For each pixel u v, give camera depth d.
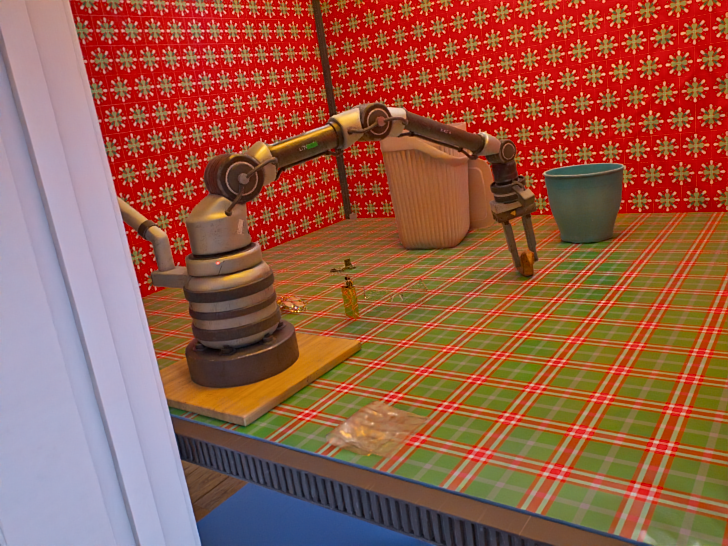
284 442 0.789
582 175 1.414
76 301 0.693
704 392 0.759
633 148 1.663
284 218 2.015
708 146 1.562
